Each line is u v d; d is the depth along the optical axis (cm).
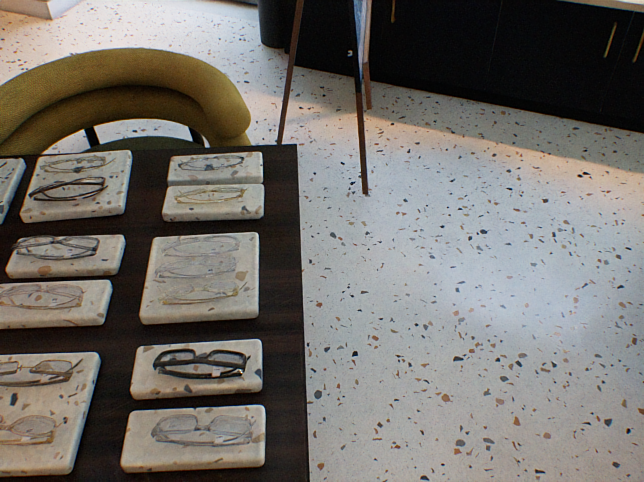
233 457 80.8
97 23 343.0
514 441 165.3
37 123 158.6
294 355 94.9
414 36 268.0
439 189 239.0
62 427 84.3
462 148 257.5
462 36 260.0
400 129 267.7
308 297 201.5
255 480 81.1
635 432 166.7
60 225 116.2
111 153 128.0
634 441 164.8
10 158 131.1
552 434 166.6
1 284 102.7
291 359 94.3
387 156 254.2
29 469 80.2
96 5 359.4
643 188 238.0
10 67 309.8
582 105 260.0
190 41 326.8
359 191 238.8
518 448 163.9
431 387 177.2
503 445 164.5
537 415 170.6
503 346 186.9
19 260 106.7
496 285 204.1
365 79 264.6
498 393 175.6
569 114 270.0
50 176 122.9
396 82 291.6
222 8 354.5
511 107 278.1
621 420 169.2
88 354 92.6
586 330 190.8
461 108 278.6
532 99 266.5
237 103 145.2
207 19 344.8
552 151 255.2
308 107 280.8
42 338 97.7
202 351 92.8
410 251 215.7
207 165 124.8
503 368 181.4
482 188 239.1
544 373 180.1
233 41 326.2
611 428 167.6
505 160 251.4
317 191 239.1
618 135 262.6
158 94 167.4
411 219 227.2
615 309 196.4
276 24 310.5
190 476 81.6
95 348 96.2
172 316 97.9
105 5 359.3
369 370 181.5
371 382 178.7
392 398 174.9
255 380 89.0
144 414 85.4
